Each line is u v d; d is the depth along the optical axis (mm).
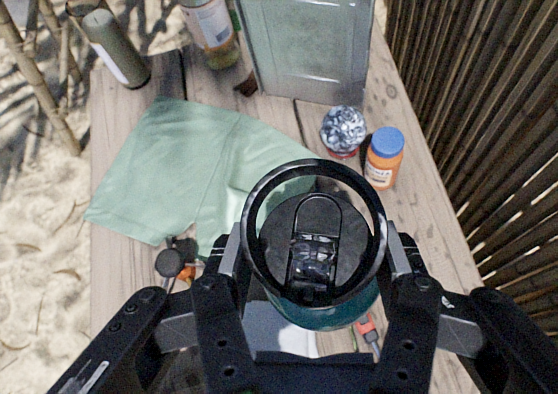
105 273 602
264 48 573
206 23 617
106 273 601
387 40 889
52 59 1973
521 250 525
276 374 95
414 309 111
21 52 1195
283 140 641
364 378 93
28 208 1657
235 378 88
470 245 682
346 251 156
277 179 142
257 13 514
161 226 614
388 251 138
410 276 124
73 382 95
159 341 123
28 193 1682
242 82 686
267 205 589
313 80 605
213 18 614
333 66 562
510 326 104
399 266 130
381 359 91
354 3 454
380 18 1767
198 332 101
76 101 1840
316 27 505
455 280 525
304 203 168
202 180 635
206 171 640
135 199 639
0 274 1554
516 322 105
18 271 1548
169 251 522
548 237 465
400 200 578
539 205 459
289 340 501
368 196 134
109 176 665
